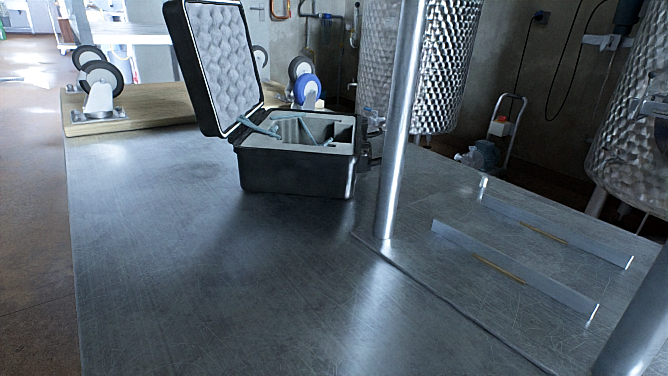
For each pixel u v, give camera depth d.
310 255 0.391
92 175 0.538
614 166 1.478
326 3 3.863
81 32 0.996
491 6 2.666
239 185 0.535
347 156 0.472
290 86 0.992
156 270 0.355
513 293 0.347
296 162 0.484
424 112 2.401
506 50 2.647
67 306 1.310
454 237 0.417
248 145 0.495
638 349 0.237
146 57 3.013
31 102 3.768
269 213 0.466
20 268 1.478
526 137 2.669
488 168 2.422
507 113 2.748
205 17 0.473
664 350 0.294
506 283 0.359
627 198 1.420
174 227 0.425
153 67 3.068
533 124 2.606
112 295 0.322
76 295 0.320
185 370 0.260
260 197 0.505
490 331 0.305
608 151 1.520
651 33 1.355
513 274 0.370
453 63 2.300
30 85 4.472
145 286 0.334
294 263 0.377
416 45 0.321
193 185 0.527
